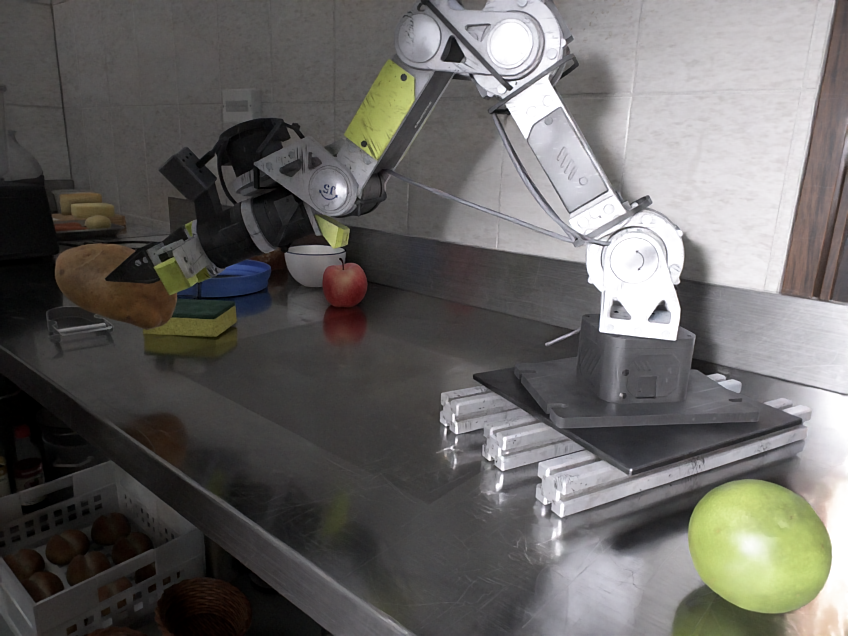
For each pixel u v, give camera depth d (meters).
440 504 0.445
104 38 1.752
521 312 0.949
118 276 0.588
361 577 0.367
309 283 1.083
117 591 1.253
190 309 0.808
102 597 1.237
